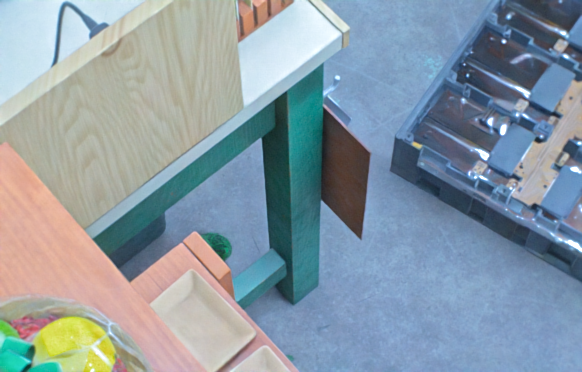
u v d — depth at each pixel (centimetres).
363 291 235.9
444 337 231.9
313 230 209.4
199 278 136.7
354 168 182.6
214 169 168.5
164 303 136.5
